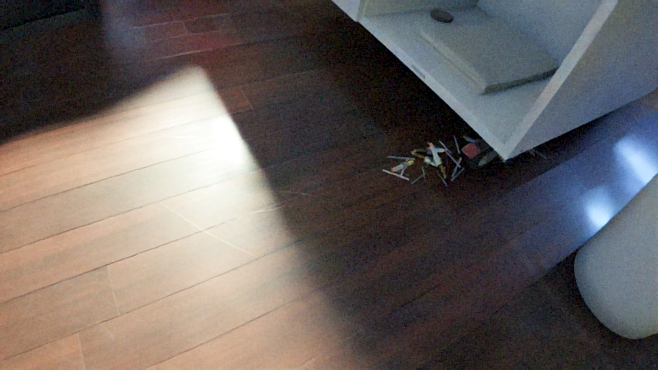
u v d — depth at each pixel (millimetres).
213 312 479
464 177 723
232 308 487
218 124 705
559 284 595
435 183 699
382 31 802
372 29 825
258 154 672
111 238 519
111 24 876
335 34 1003
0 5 708
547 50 877
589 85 567
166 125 681
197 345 449
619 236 514
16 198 528
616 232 525
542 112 537
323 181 656
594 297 555
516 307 555
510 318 542
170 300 479
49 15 866
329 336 485
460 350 499
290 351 464
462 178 720
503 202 697
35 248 485
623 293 501
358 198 644
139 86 740
